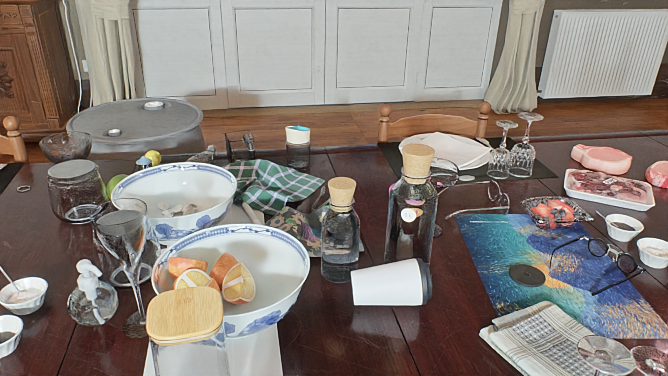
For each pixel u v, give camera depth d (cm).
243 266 91.1
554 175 144.7
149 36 386.0
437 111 426.8
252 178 135.0
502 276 103.0
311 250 106.0
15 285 92.2
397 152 156.8
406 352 84.3
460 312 93.3
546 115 423.6
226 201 106.5
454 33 427.5
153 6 375.2
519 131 389.4
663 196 135.3
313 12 396.7
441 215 124.1
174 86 406.2
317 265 105.0
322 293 97.2
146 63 394.5
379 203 128.7
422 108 431.5
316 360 82.4
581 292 99.0
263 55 406.2
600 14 409.0
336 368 81.0
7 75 317.8
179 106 200.7
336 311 92.8
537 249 111.8
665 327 90.8
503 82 418.1
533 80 425.2
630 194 129.5
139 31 383.1
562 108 440.7
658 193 136.7
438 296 97.1
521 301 96.3
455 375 80.2
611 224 117.7
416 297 90.6
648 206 125.8
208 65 403.5
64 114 346.7
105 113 191.7
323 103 431.4
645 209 127.1
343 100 433.4
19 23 306.0
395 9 408.3
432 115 172.4
